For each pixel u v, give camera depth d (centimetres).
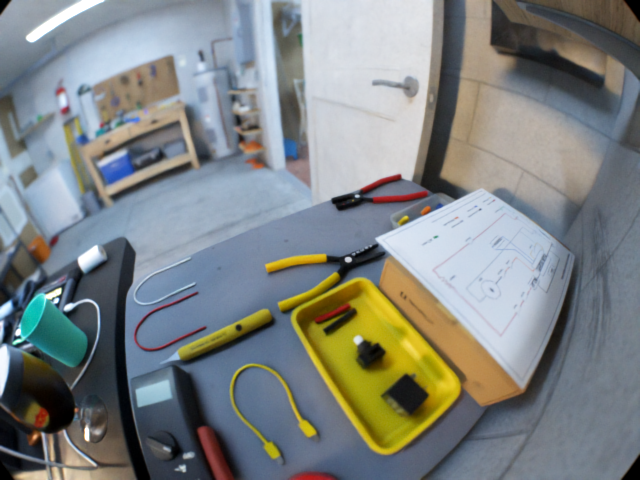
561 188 33.9
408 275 20.3
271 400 17.7
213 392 17.9
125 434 12.0
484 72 39.2
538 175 39.1
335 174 110.7
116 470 7.9
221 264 31.6
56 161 157.1
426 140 50.5
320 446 14.2
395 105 53.1
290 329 23.8
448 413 15.0
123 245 35.9
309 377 19.6
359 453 13.5
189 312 25.2
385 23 41.7
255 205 179.7
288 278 29.4
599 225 15.9
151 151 218.1
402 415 14.9
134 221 175.1
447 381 16.6
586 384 5.1
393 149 61.1
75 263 31.7
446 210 28.3
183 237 152.3
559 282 16.8
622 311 5.0
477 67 40.1
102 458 8.2
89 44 104.0
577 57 12.6
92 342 19.5
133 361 19.0
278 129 203.1
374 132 68.6
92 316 22.8
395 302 23.3
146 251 141.6
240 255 33.0
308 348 19.7
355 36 55.4
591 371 5.4
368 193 45.4
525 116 35.7
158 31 155.1
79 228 176.7
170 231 159.0
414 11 31.0
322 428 15.6
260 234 36.6
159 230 161.0
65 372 14.5
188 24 171.0
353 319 24.2
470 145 55.0
